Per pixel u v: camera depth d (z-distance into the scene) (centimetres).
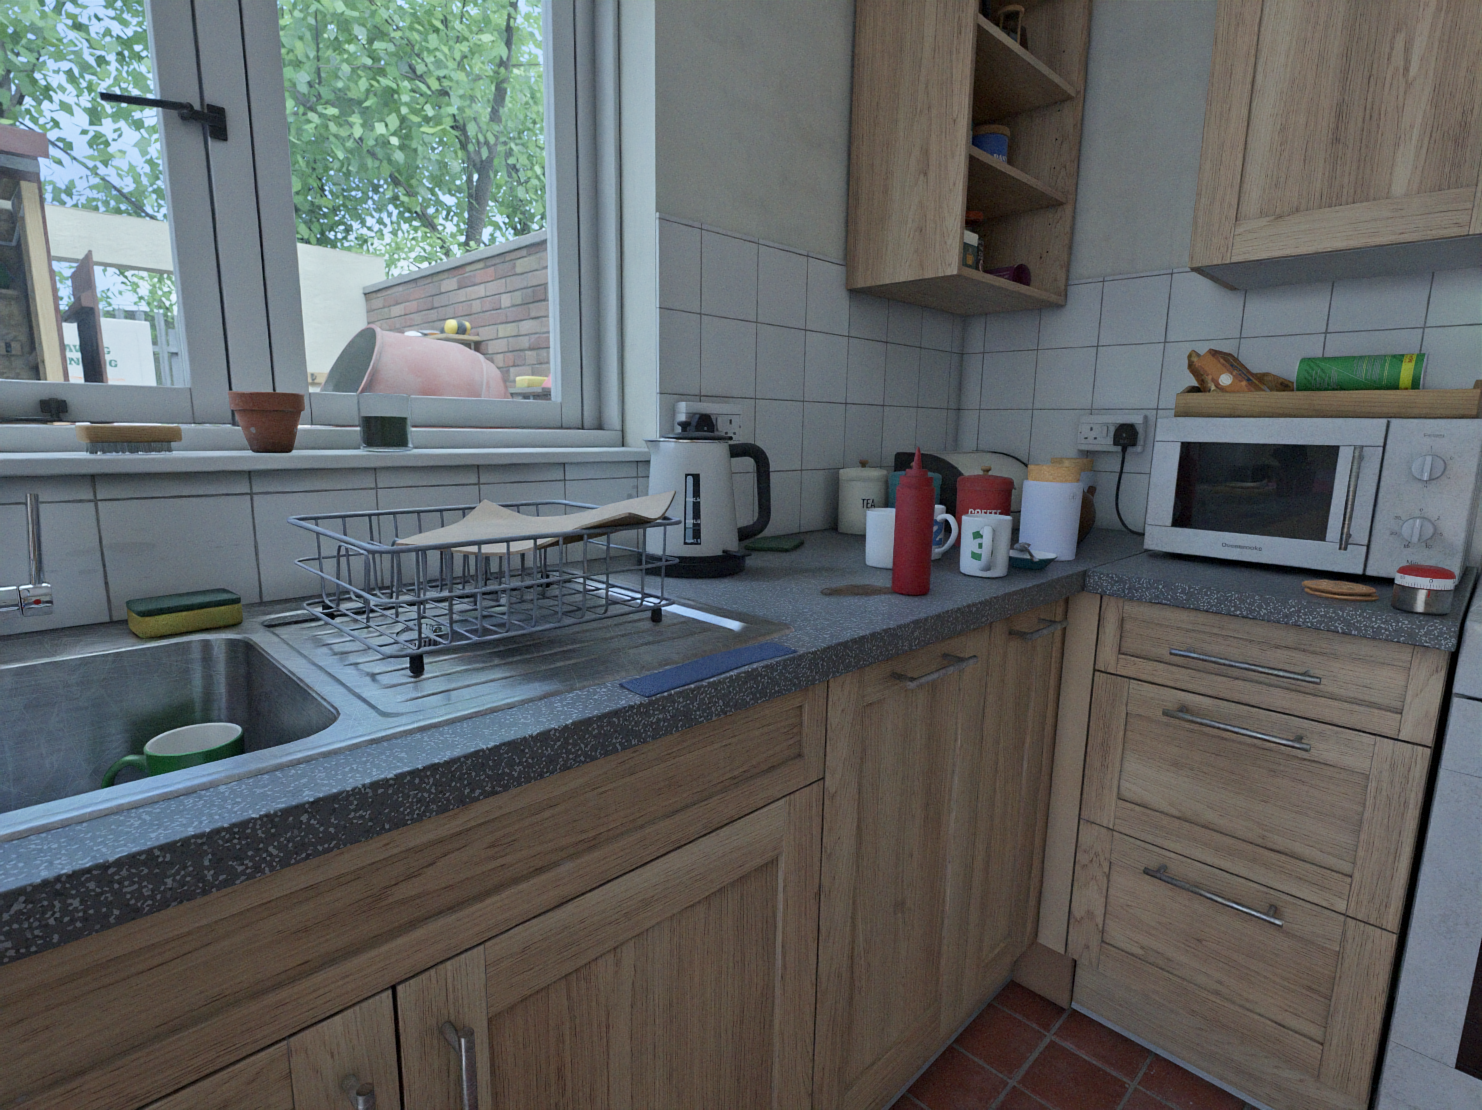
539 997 68.3
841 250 170.2
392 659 77.4
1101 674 136.4
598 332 147.0
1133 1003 145.5
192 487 91.6
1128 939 139.1
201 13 98.9
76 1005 44.7
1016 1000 155.9
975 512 150.5
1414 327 144.5
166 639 80.6
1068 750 142.3
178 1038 48.0
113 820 45.0
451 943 60.6
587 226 142.3
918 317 193.0
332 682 68.4
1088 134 182.1
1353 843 113.7
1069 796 143.1
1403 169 120.9
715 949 84.5
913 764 109.6
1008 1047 144.0
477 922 62.0
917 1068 136.6
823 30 156.9
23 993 42.9
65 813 44.9
